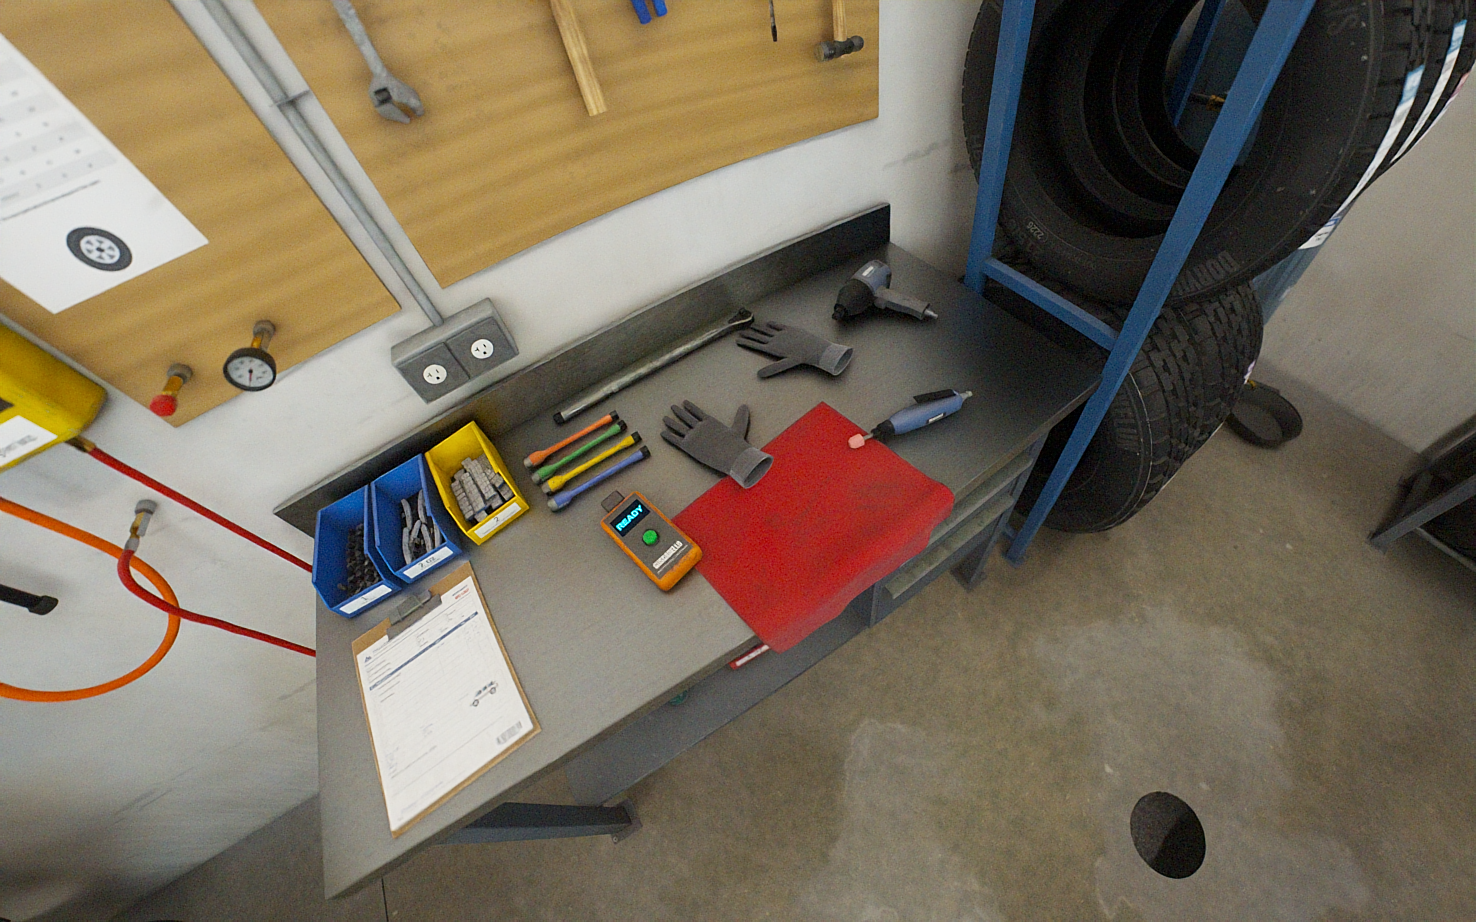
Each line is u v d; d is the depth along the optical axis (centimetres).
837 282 109.8
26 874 85.6
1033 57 93.2
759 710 138.8
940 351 92.9
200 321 54.5
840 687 140.5
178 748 91.2
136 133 41.5
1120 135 103.4
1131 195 97.1
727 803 123.7
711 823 120.8
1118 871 102.6
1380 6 41.5
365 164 55.9
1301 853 97.7
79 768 79.4
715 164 84.8
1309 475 161.0
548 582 71.7
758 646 125.3
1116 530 159.3
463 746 57.1
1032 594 150.2
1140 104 116.4
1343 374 172.2
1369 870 93.1
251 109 46.1
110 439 55.8
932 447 79.6
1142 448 99.4
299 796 125.8
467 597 70.7
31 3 32.8
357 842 50.8
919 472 76.7
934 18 88.3
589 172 73.7
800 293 108.5
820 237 106.6
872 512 73.5
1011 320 96.7
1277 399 176.5
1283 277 138.3
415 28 50.2
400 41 50.2
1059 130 95.4
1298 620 131.3
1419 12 42.5
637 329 95.9
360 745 58.1
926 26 88.7
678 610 67.3
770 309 106.0
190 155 45.1
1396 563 136.3
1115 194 99.5
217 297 54.2
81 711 73.6
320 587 67.4
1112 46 94.8
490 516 75.7
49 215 40.8
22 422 43.6
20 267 41.5
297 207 54.1
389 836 51.1
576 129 68.4
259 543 72.5
